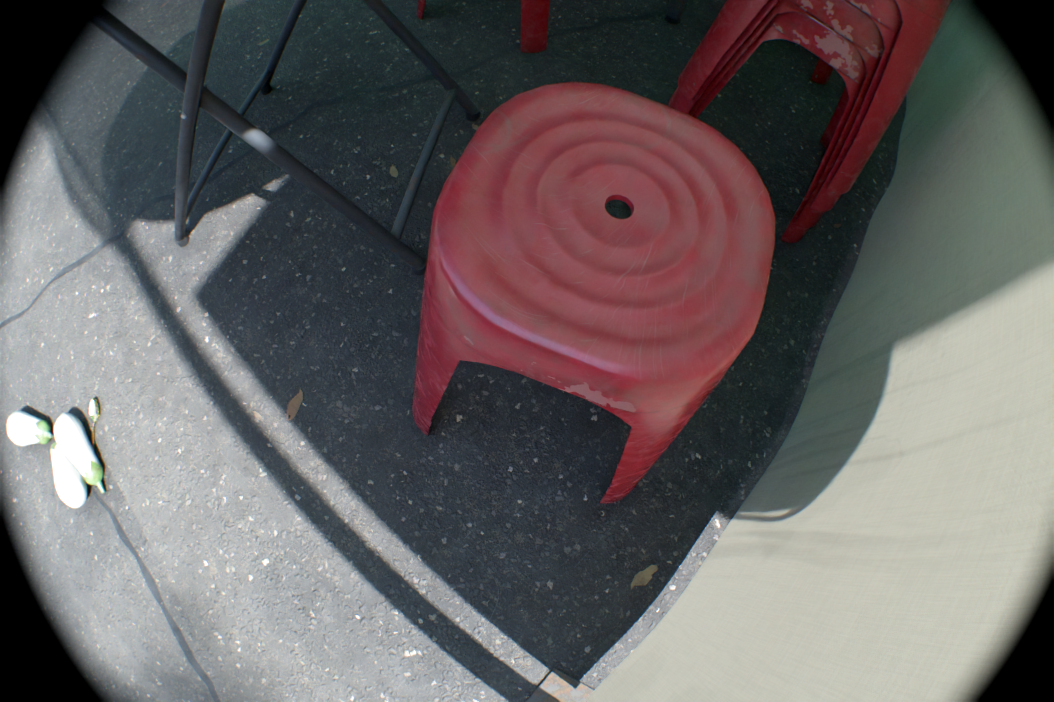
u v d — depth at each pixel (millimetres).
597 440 804
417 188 822
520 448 790
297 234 866
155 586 649
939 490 332
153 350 776
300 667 649
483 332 386
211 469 730
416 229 886
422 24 1060
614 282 389
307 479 745
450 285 381
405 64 1011
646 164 427
